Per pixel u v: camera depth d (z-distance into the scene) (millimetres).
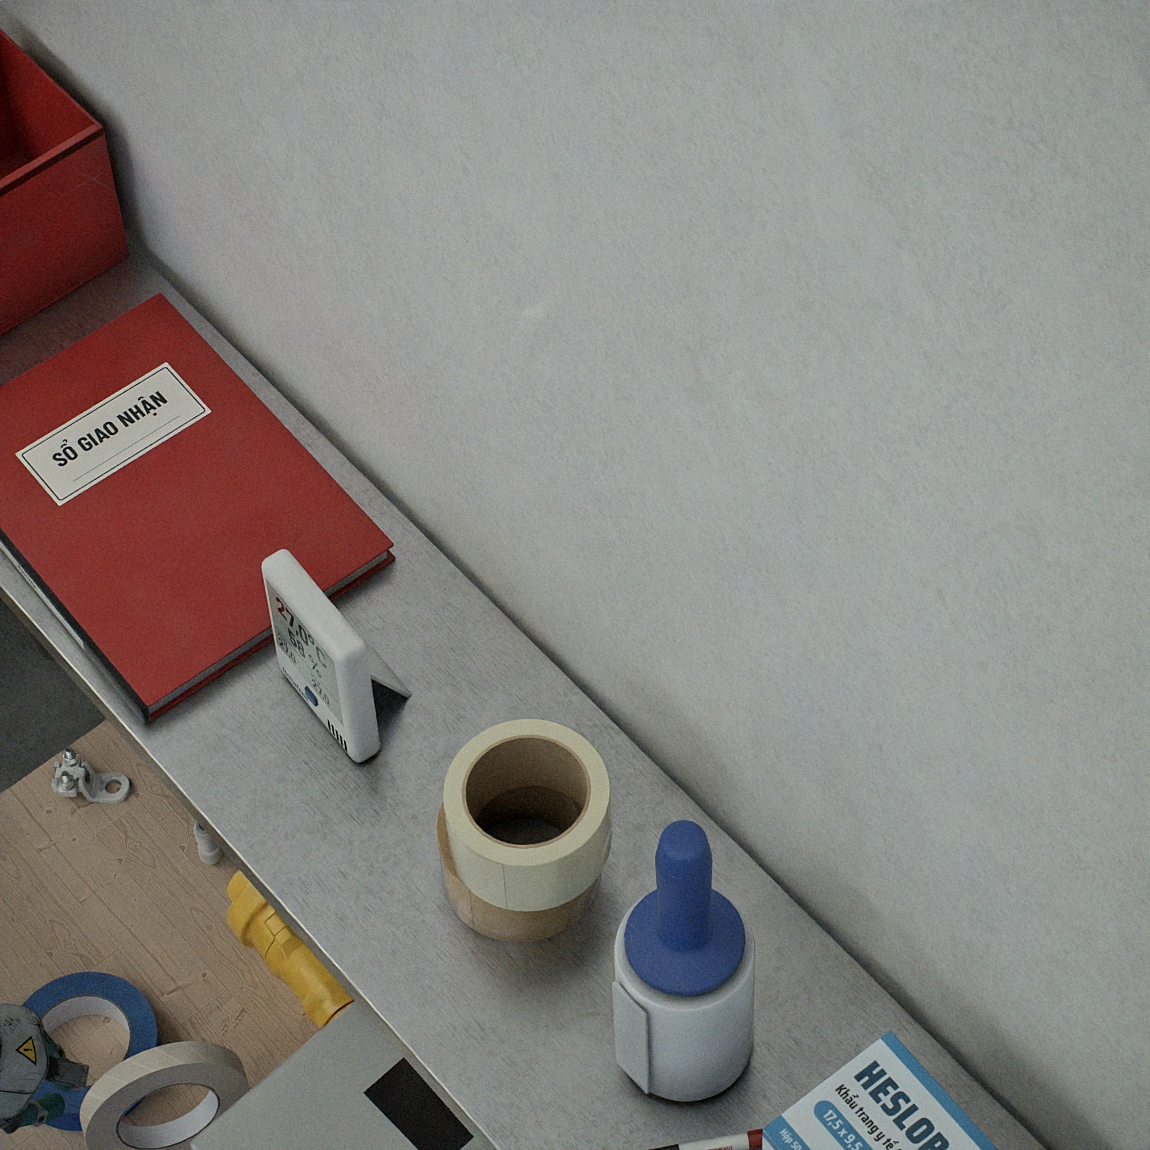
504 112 1647
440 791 1909
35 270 2151
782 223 1467
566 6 1530
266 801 1909
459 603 2002
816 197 1429
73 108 2137
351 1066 2065
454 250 1793
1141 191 1223
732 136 1463
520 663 1970
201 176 2067
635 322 1650
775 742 1785
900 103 1331
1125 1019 1606
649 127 1525
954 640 1543
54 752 2460
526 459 1867
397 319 1918
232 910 2292
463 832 1773
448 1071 1785
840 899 1826
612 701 1956
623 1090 1773
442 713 1947
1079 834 1542
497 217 1722
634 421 1715
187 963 2330
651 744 1940
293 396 2144
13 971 2331
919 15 1285
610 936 1839
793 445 1575
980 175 1309
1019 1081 1753
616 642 1901
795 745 1764
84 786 2410
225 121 1980
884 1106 1668
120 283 2196
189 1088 2262
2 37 2182
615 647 1906
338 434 2110
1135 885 1522
